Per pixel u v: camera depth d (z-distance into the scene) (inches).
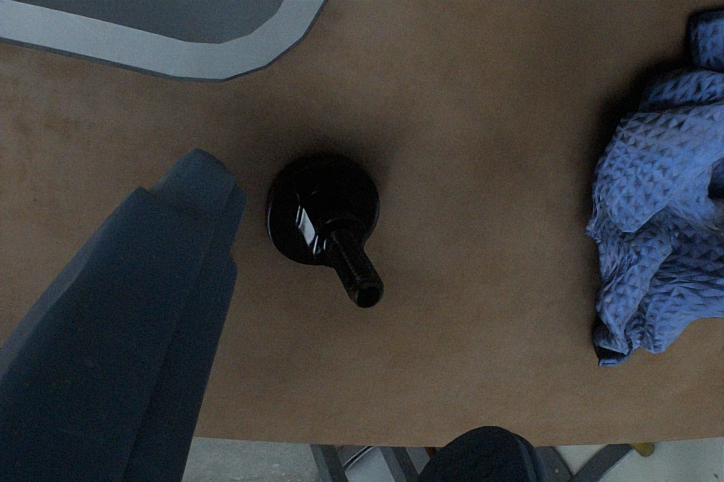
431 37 6.13
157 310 2.27
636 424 11.33
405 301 7.78
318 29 5.73
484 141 6.96
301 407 8.15
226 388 7.58
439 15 6.03
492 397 9.33
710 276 7.58
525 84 6.75
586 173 7.68
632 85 7.22
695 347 10.69
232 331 7.17
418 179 6.94
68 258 6.06
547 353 9.23
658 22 6.87
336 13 5.71
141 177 5.90
